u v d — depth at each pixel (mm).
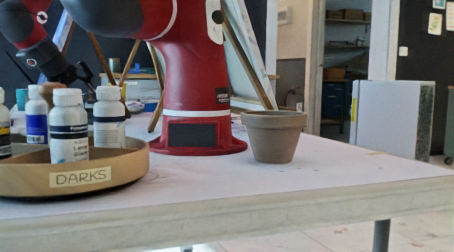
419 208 656
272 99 1074
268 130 737
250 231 558
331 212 600
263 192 585
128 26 762
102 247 494
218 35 865
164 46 888
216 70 864
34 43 1086
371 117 3177
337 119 7492
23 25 1050
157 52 1924
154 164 754
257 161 778
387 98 3095
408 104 3018
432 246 2071
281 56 5884
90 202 535
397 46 4033
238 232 552
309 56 5232
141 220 503
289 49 5685
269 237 2182
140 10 760
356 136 3274
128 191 585
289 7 5559
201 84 848
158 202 537
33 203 527
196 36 851
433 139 4359
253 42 1035
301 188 608
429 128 3335
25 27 1055
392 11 3936
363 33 7986
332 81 6043
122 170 559
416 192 650
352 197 605
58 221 473
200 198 555
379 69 4102
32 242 466
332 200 594
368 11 7955
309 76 5254
